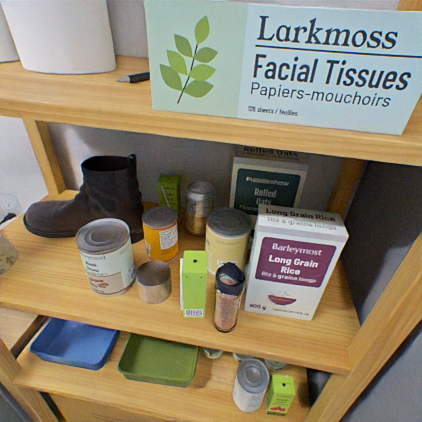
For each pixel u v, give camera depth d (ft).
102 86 1.068
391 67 0.693
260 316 1.614
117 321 1.532
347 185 2.001
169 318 1.567
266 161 1.663
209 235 1.698
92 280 1.596
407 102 0.733
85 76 1.203
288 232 1.266
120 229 1.612
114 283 1.611
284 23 0.674
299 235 1.268
